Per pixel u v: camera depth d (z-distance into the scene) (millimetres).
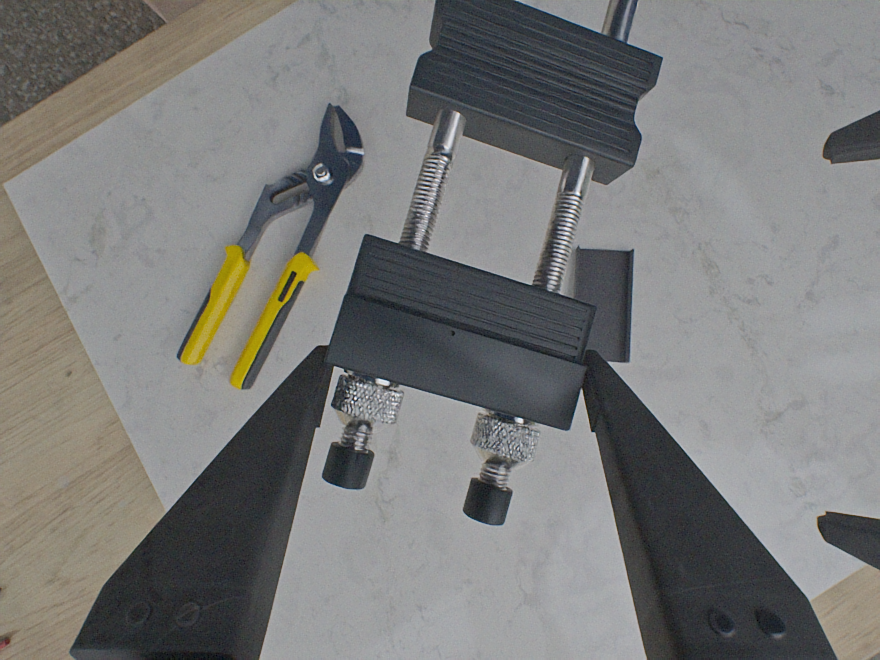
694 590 105
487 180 443
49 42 1428
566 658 388
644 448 135
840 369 401
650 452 134
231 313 444
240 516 117
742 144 430
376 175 451
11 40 1438
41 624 423
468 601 399
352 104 462
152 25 1411
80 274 460
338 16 475
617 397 151
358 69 466
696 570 108
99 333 451
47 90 1408
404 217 444
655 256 423
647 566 112
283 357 436
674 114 438
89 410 444
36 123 485
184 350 425
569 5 459
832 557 384
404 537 409
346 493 417
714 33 445
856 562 382
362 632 402
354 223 447
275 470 128
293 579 411
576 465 406
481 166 445
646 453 134
